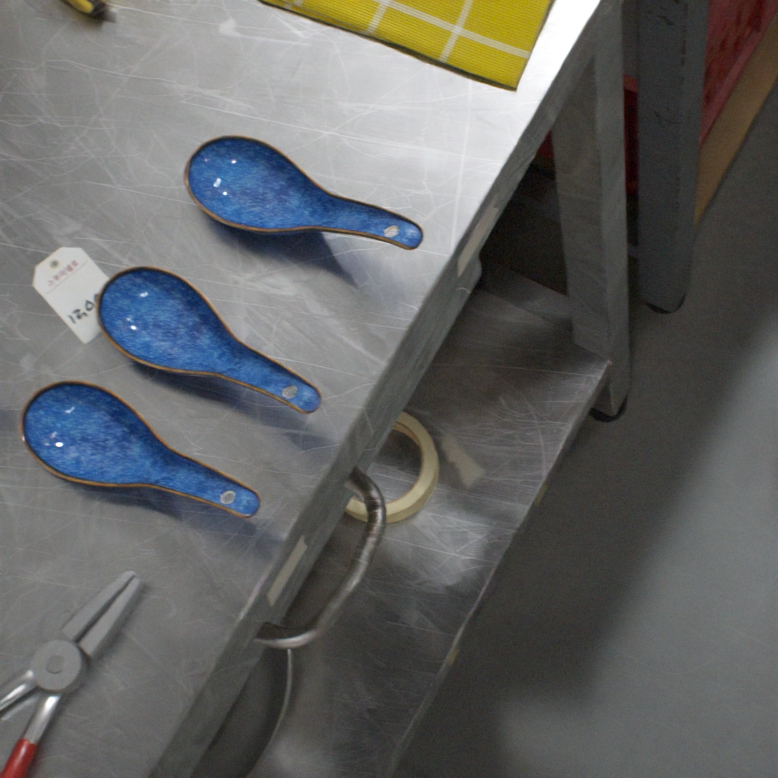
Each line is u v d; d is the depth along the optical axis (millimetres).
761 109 1767
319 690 1533
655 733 1693
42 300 903
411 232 838
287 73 933
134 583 841
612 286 1462
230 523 856
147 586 849
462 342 1625
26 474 873
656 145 1479
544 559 1757
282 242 902
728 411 1790
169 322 887
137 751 824
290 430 868
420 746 1708
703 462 1775
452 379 1614
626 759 1688
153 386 882
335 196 871
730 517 1754
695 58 1359
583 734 1699
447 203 901
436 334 1045
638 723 1697
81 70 944
